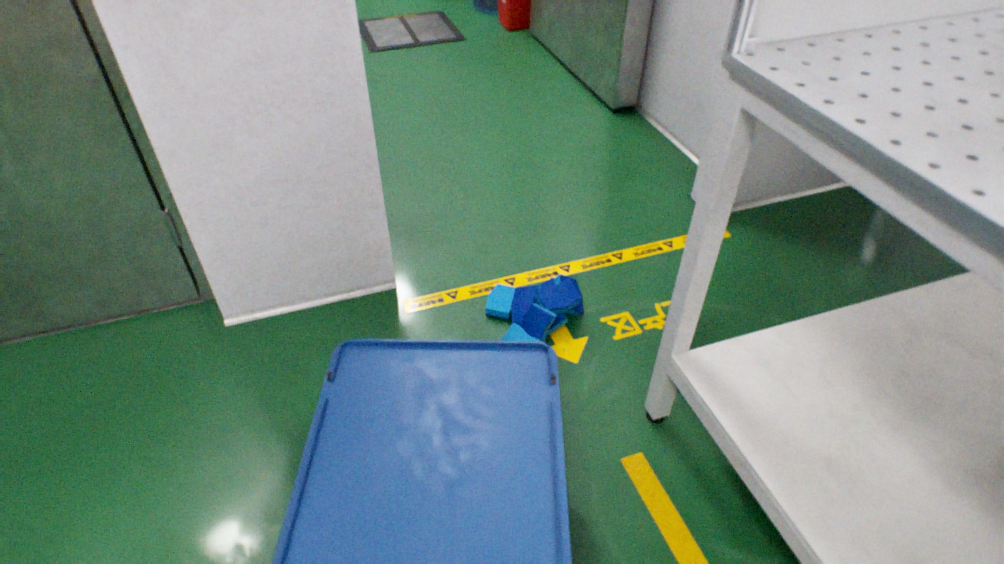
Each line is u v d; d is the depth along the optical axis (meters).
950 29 0.917
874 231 1.894
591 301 1.668
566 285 1.574
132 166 1.387
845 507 0.979
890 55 0.846
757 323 1.605
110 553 1.163
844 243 1.851
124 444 1.340
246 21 1.187
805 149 0.773
